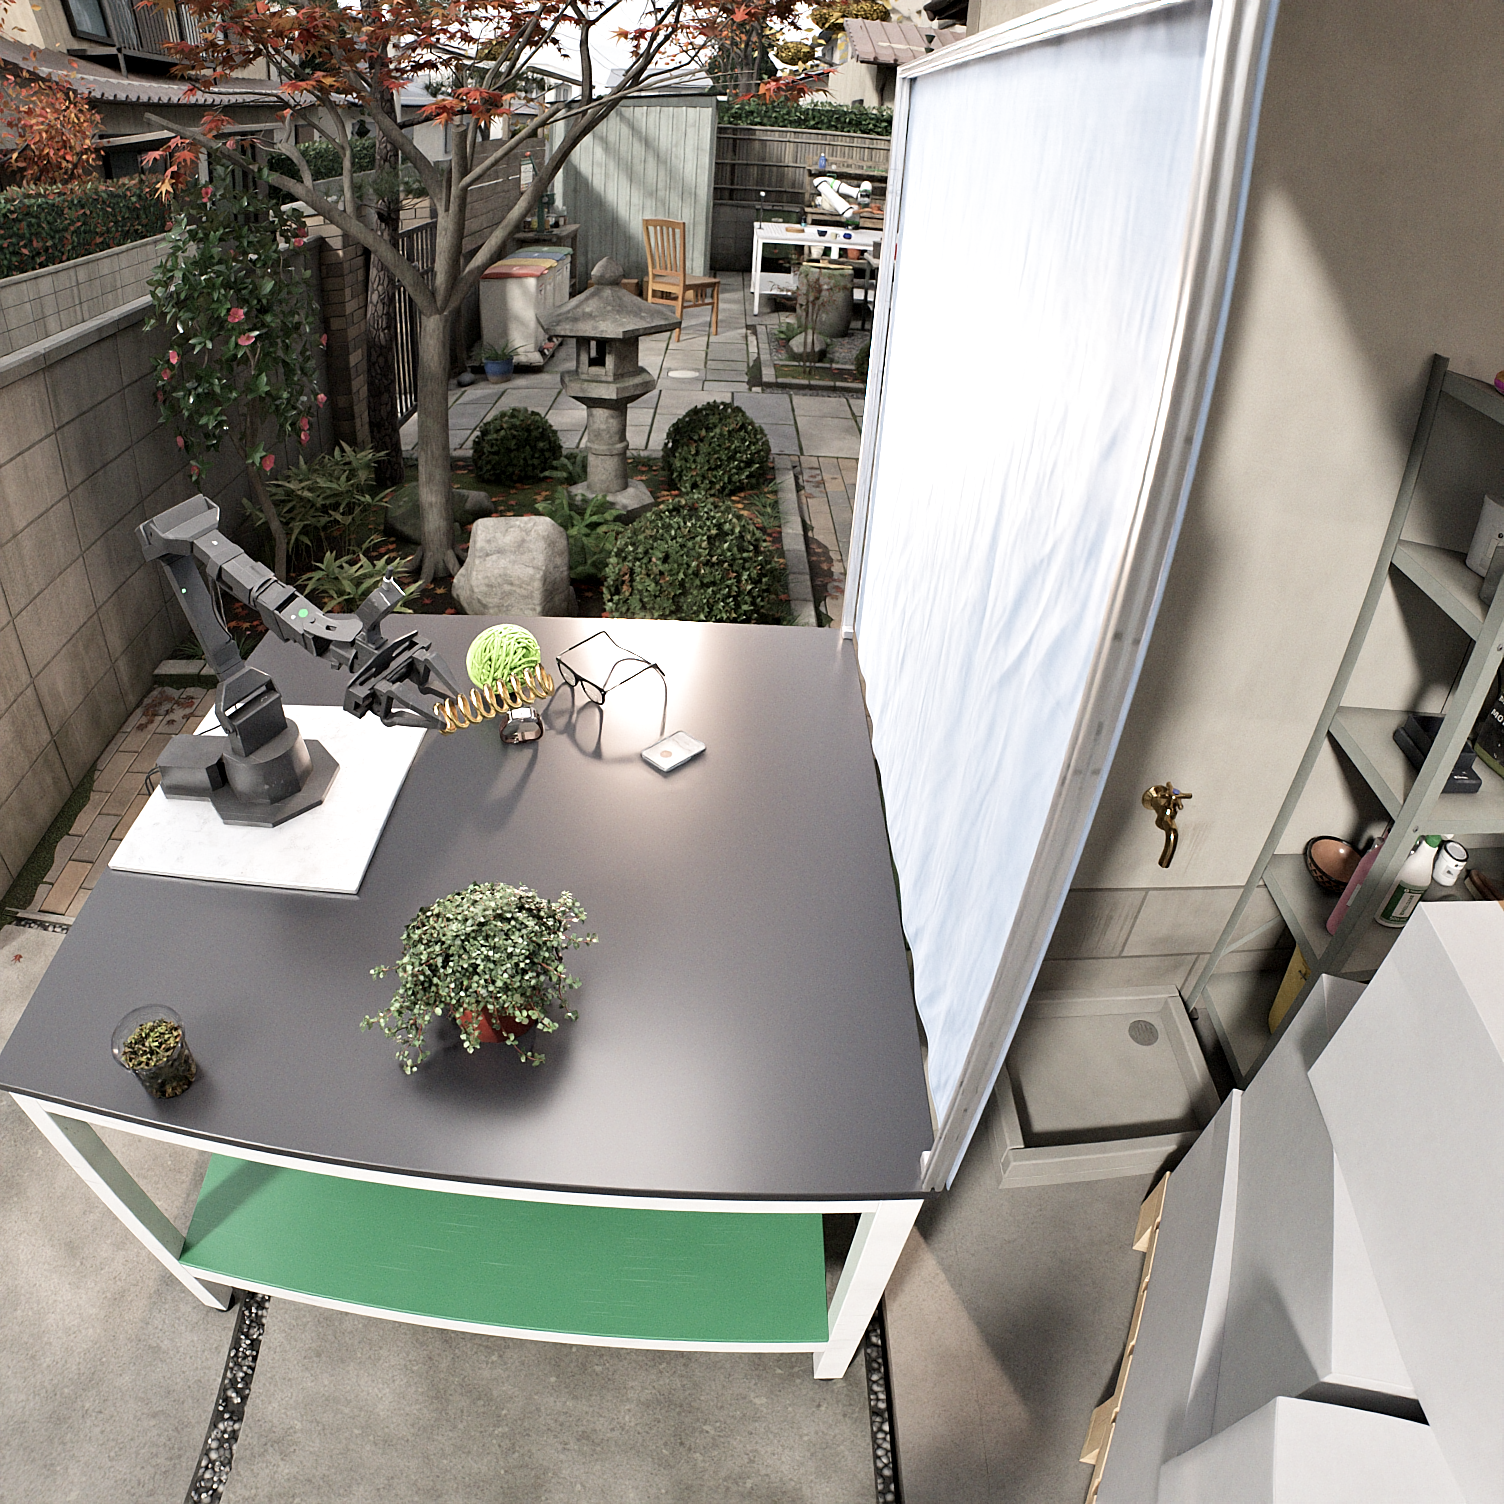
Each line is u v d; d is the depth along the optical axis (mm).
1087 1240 1577
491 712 1101
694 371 6189
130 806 2354
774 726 1553
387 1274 1228
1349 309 1122
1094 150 567
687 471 4125
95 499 2375
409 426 5061
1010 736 811
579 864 1267
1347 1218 850
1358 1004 937
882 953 1173
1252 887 1774
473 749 1455
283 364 2541
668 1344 1220
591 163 7773
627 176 7881
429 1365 1306
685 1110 974
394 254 2672
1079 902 1801
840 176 9397
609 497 3875
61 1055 904
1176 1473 817
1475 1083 703
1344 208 1030
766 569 3251
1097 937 1866
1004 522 840
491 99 2527
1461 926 816
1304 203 1032
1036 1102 1794
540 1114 954
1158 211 484
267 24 1948
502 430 4111
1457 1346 641
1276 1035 1626
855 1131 964
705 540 2911
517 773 1414
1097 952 1895
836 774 1461
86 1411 1113
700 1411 1298
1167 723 1560
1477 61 896
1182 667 1493
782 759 1483
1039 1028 1949
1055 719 698
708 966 1140
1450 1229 688
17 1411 1098
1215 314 415
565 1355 1360
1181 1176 1450
